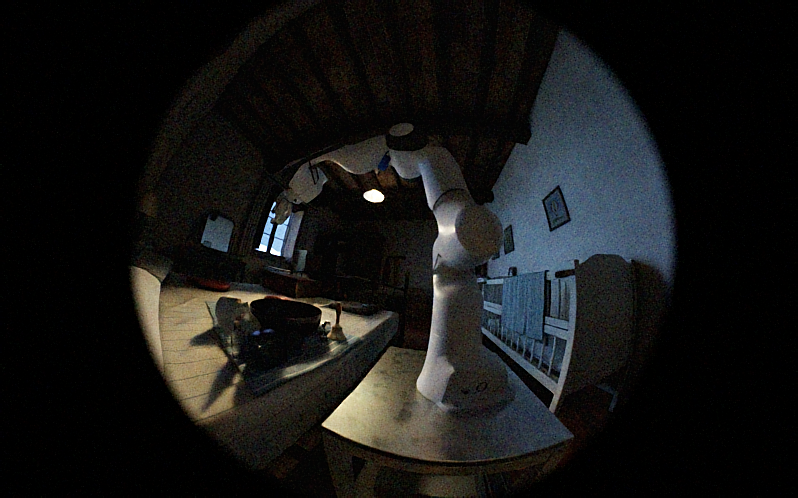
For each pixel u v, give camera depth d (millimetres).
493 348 1468
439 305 267
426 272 4209
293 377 211
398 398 196
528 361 516
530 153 1247
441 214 281
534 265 1358
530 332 564
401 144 328
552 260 1049
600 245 500
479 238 199
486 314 1330
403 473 107
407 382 252
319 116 1425
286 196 527
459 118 1333
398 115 1498
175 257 587
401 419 142
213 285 476
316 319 492
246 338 267
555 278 475
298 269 2771
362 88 1078
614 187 337
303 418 172
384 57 770
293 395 178
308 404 204
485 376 187
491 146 1731
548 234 1124
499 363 206
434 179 325
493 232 198
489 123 1246
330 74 886
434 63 806
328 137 1689
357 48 651
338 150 387
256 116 1081
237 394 91
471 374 192
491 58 588
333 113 1415
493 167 2067
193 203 810
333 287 1550
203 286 414
